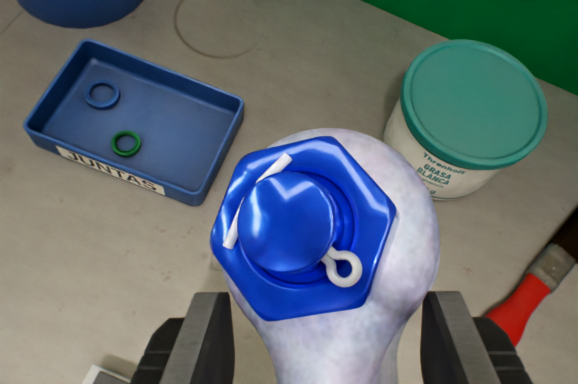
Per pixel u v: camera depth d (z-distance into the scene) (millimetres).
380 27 542
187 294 413
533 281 436
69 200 432
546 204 481
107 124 459
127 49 496
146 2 520
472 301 437
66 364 384
